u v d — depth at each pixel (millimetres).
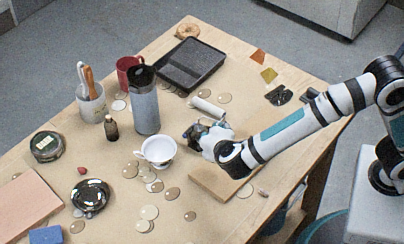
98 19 3538
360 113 2755
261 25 3363
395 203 1409
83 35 3426
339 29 3095
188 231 1389
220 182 1480
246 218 1404
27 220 1419
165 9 3561
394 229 1348
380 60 1167
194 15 3490
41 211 1439
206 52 1871
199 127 1562
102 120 1702
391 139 1357
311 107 1191
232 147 1268
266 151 1222
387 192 1440
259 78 1797
